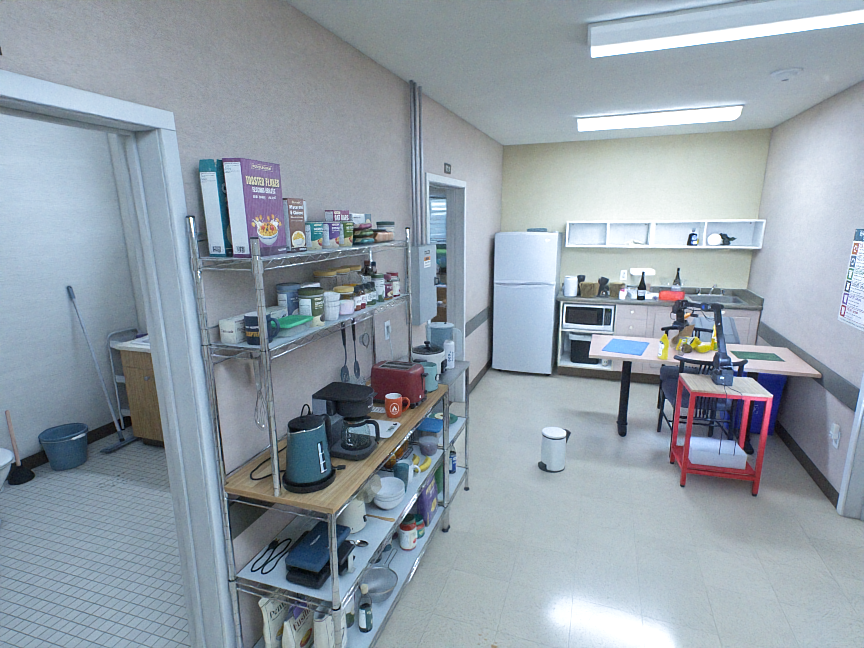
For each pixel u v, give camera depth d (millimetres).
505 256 5311
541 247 5162
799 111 4100
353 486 1659
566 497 3167
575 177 5532
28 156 3462
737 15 1959
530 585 2426
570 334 5438
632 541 2749
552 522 2913
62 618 2284
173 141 1430
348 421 1832
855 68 2913
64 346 3758
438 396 2487
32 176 3490
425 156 3373
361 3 1898
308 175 2088
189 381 1566
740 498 3166
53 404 3717
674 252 5377
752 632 2176
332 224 1868
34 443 3619
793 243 4057
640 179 5326
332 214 2118
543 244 5150
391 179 2876
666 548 2695
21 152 3422
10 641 2176
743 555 2648
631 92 3317
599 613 2262
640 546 2709
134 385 3746
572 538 2772
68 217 3725
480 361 5391
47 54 1129
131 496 3234
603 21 2098
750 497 3178
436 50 2428
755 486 3172
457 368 2922
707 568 2550
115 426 4186
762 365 3517
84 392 3924
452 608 2289
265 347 1487
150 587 2450
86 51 1206
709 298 5224
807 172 3903
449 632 2161
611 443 3906
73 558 2671
